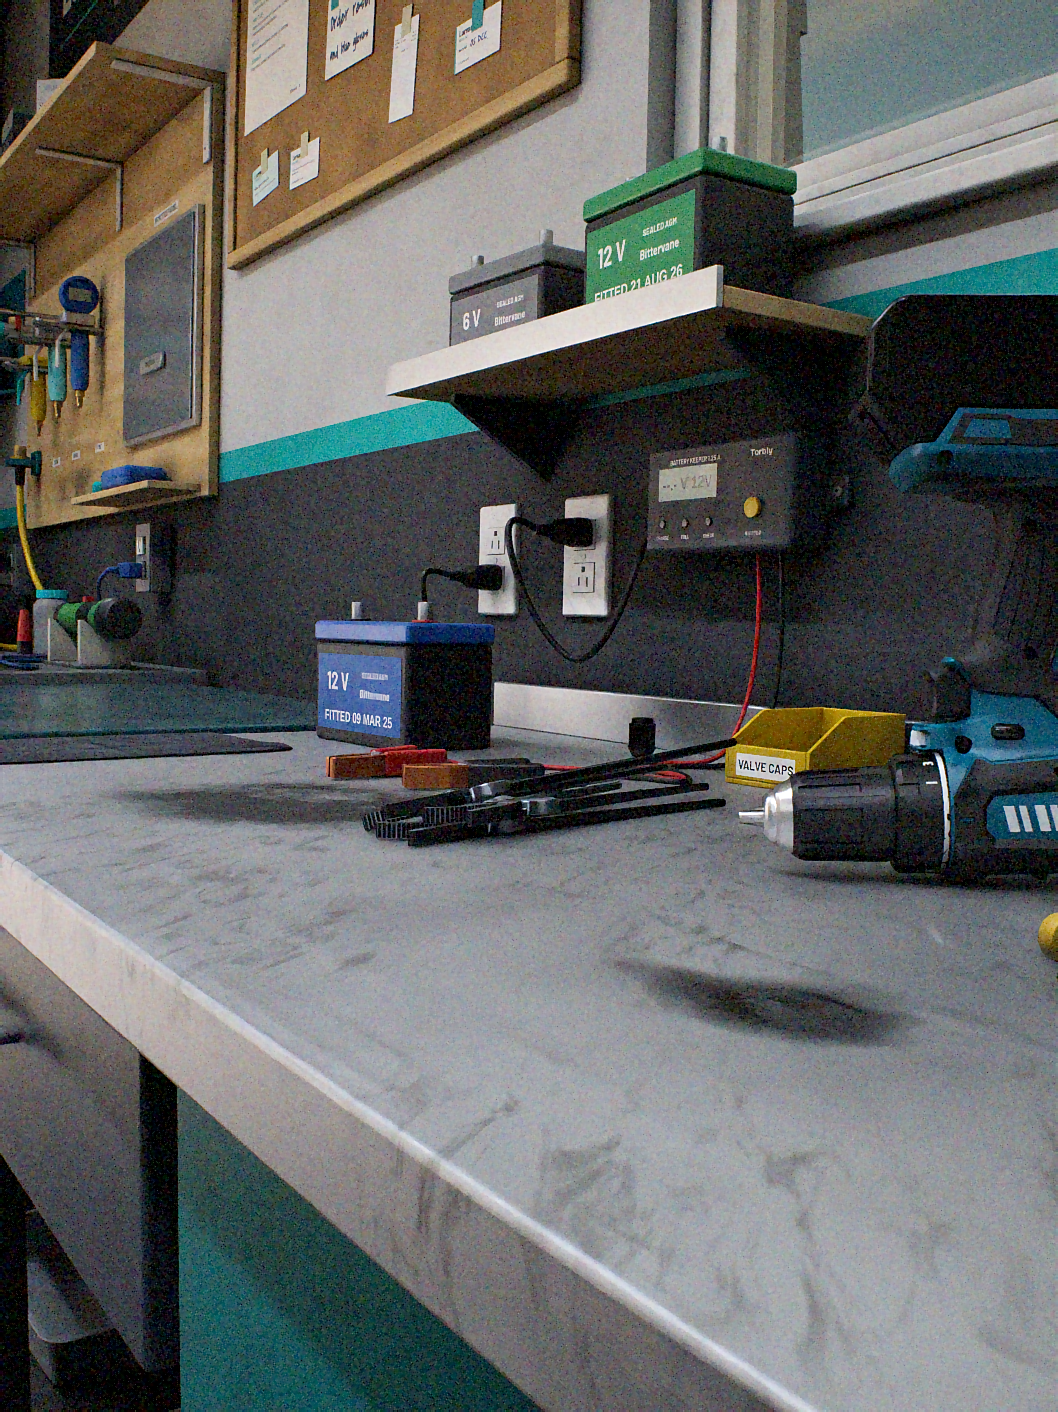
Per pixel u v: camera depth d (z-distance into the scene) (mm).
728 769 908
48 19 2838
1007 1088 312
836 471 986
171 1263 506
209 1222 437
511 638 1356
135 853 595
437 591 1479
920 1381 188
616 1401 217
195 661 2122
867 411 567
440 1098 300
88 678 1927
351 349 1643
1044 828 538
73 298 2422
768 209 931
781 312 898
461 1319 258
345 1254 351
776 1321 205
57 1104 599
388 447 1567
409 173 1500
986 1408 182
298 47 1728
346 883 540
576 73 1232
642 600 1180
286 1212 383
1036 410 521
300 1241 376
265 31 1818
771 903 518
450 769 832
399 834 646
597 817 713
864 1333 202
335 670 1141
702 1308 209
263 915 479
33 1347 1325
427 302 1485
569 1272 227
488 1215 249
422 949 435
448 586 1459
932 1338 200
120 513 2421
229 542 1991
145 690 1758
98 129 2175
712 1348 198
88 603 2060
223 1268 428
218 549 2029
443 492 1463
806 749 956
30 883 540
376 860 592
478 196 1391
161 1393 1282
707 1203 248
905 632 935
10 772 878
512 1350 243
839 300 979
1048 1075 322
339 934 453
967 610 890
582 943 448
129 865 567
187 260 2028
